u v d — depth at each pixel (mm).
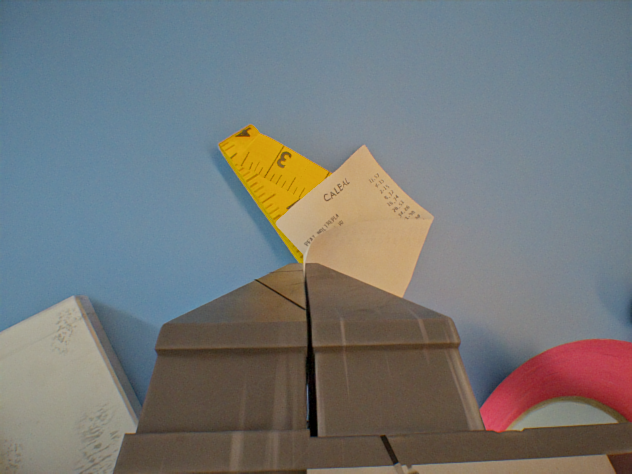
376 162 212
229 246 198
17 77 198
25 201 190
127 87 204
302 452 51
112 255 191
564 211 222
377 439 52
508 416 176
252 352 65
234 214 201
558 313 213
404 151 216
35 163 193
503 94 229
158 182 199
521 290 213
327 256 171
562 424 163
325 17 223
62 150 196
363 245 172
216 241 198
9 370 167
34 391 167
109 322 187
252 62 214
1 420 164
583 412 152
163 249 194
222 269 196
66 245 189
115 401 170
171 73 208
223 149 187
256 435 52
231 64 212
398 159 215
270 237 201
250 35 216
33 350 169
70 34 205
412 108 221
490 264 213
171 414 57
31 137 195
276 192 187
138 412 175
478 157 221
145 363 186
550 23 240
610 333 215
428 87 224
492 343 207
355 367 64
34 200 191
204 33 213
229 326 67
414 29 228
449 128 221
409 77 223
